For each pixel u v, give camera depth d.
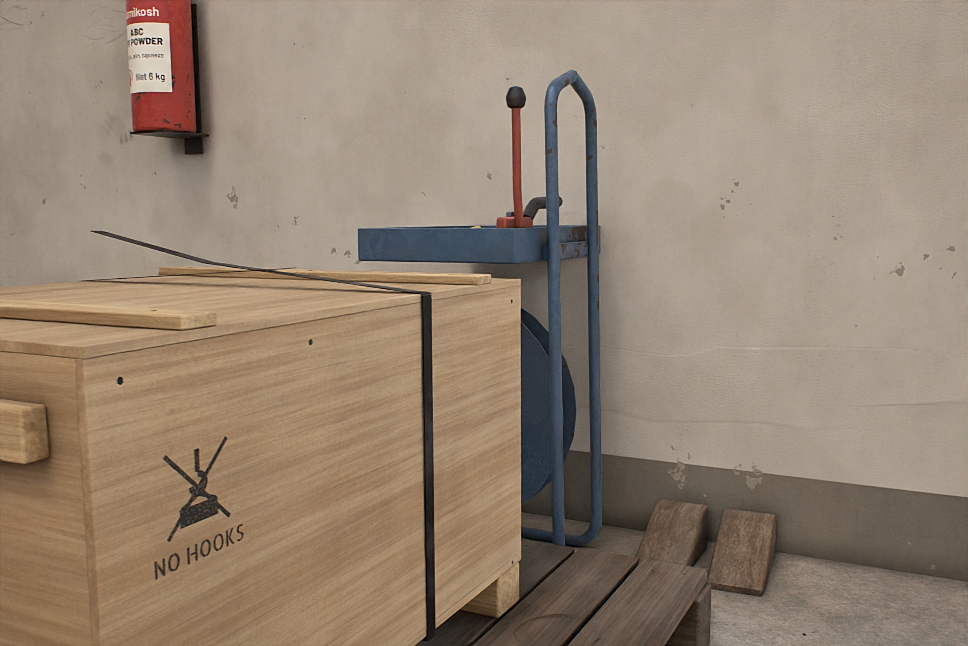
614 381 1.944
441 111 2.064
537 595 1.327
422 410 1.036
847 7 1.658
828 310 1.731
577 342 1.974
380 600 0.976
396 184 2.140
